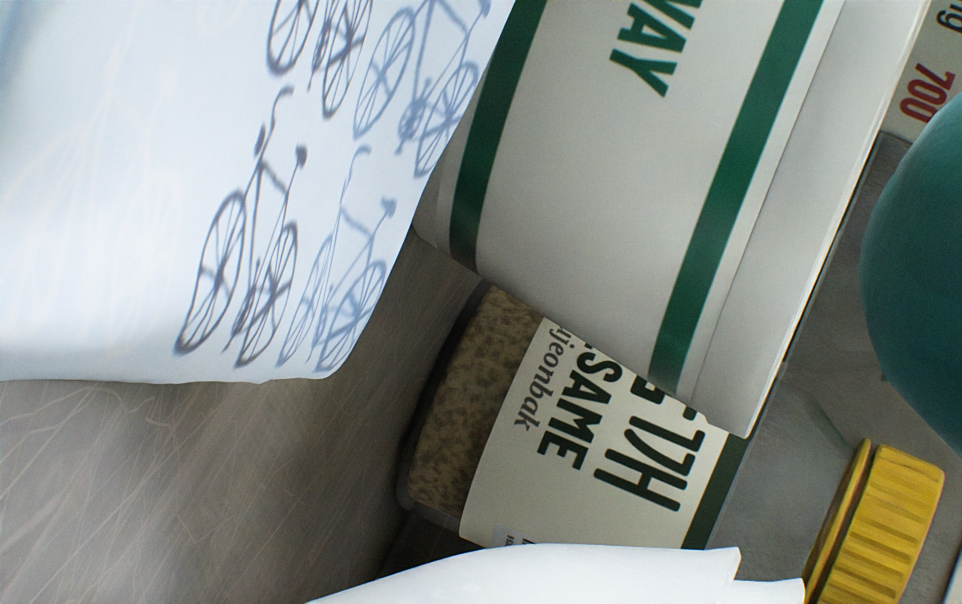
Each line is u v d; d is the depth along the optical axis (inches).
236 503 16.55
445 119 13.67
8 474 11.17
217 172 9.68
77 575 13.15
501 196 17.35
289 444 17.54
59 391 11.44
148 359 9.62
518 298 18.62
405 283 19.53
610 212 16.90
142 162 8.64
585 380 22.52
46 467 11.73
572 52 16.57
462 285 22.58
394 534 25.03
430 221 18.15
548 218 17.23
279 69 10.13
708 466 22.28
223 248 10.09
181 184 9.15
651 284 17.10
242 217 10.28
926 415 4.30
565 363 22.59
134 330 9.01
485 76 16.88
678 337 17.35
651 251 16.91
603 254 17.17
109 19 7.52
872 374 28.27
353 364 18.74
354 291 13.48
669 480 22.28
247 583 18.14
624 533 22.44
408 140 13.23
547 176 17.01
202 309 9.98
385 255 13.79
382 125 12.88
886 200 4.34
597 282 17.41
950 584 26.67
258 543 17.92
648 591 14.58
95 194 8.19
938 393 4.21
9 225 7.44
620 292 17.35
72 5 7.25
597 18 16.47
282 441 17.24
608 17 16.45
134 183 8.62
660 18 16.33
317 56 10.80
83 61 7.44
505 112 16.93
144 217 8.81
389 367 20.45
